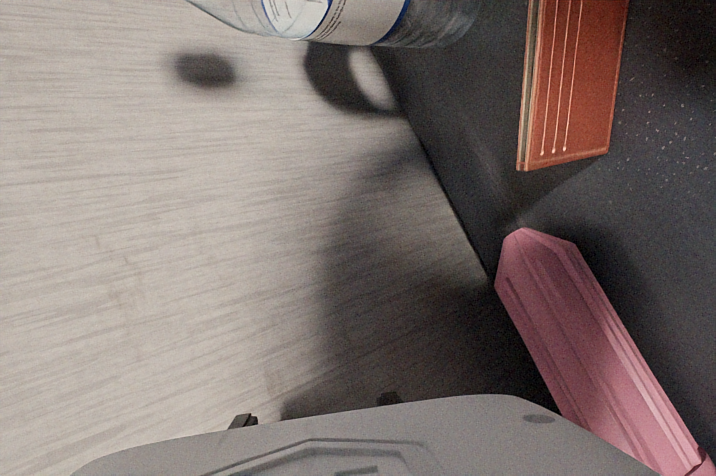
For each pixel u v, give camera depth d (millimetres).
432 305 300
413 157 352
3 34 226
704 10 204
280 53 323
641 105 229
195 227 236
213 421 203
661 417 221
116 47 256
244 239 248
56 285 193
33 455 168
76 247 203
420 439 80
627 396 222
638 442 219
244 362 221
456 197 320
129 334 200
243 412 211
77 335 190
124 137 237
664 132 224
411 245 312
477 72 290
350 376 247
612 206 248
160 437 190
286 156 287
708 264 221
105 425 182
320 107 322
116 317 200
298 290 252
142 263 215
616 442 223
